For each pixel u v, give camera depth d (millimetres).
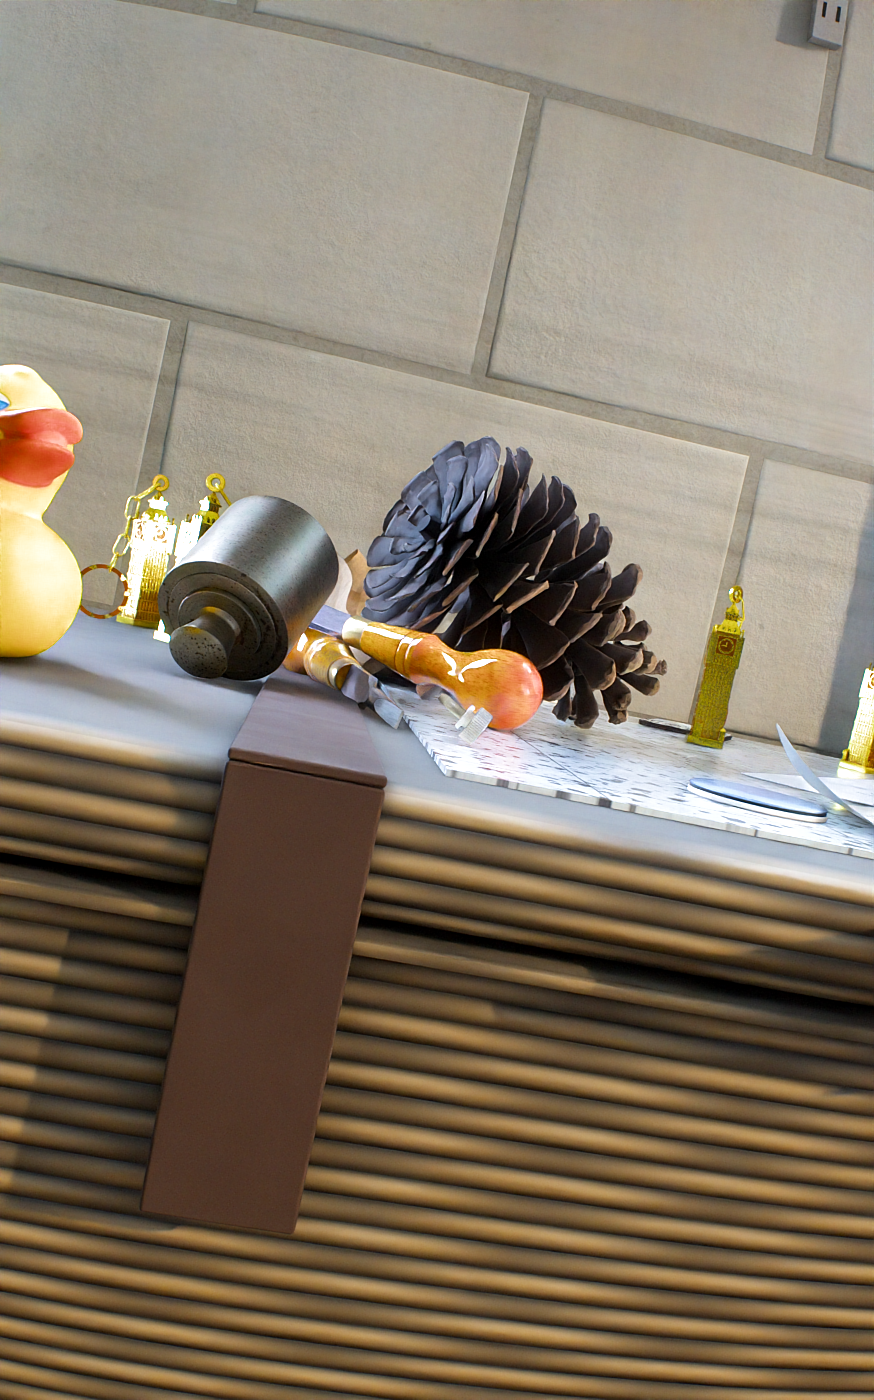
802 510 960
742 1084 302
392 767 315
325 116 895
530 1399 306
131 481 904
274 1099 277
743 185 933
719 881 290
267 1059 276
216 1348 296
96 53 872
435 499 550
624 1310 306
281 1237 294
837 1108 306
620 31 912
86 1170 288
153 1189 276
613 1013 297
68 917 281
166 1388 296
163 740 282
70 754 271
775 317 944
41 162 875
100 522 904
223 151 889
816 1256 310
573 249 923
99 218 884
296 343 909
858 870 306
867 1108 307
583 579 546
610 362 933
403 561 549
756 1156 305
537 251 920
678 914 288
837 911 293
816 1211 309
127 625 706
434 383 921
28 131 872
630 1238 304
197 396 902
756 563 960
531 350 926
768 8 923
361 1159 294
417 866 280
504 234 918
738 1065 302
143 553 715
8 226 877
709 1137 303
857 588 971
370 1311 299
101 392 896
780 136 933
